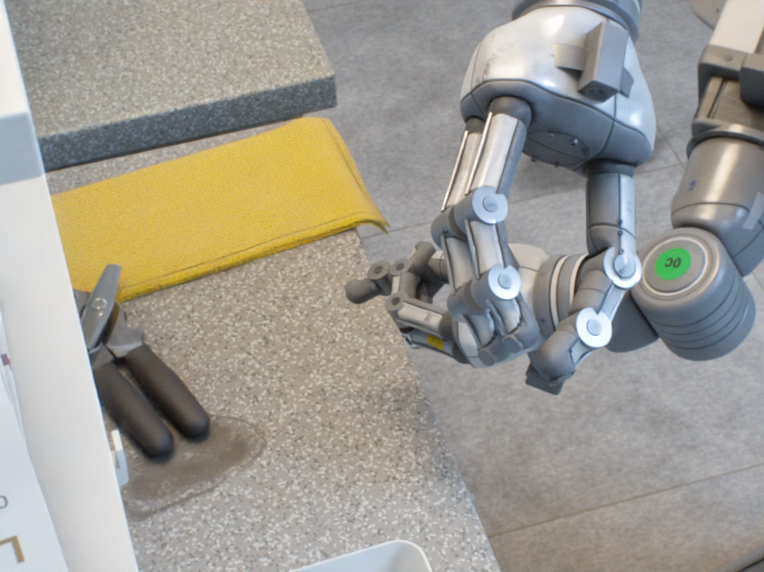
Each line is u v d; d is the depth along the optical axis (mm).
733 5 1126
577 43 773
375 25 3139
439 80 3017
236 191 1454
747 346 2538
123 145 1539
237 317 1353
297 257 1399
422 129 2923
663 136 2886
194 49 1587
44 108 1534
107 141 1531
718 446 2405
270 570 1179
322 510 1214
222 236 1413
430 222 2758
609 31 764
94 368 1293
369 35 3118
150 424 1252
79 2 1647
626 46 767
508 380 2508
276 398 1291
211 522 1210
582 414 2456
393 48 3088
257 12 1625
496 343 749
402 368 1308
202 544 1197
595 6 785
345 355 1319
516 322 730
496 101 761
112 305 1339
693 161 1102
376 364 1312
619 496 2350
